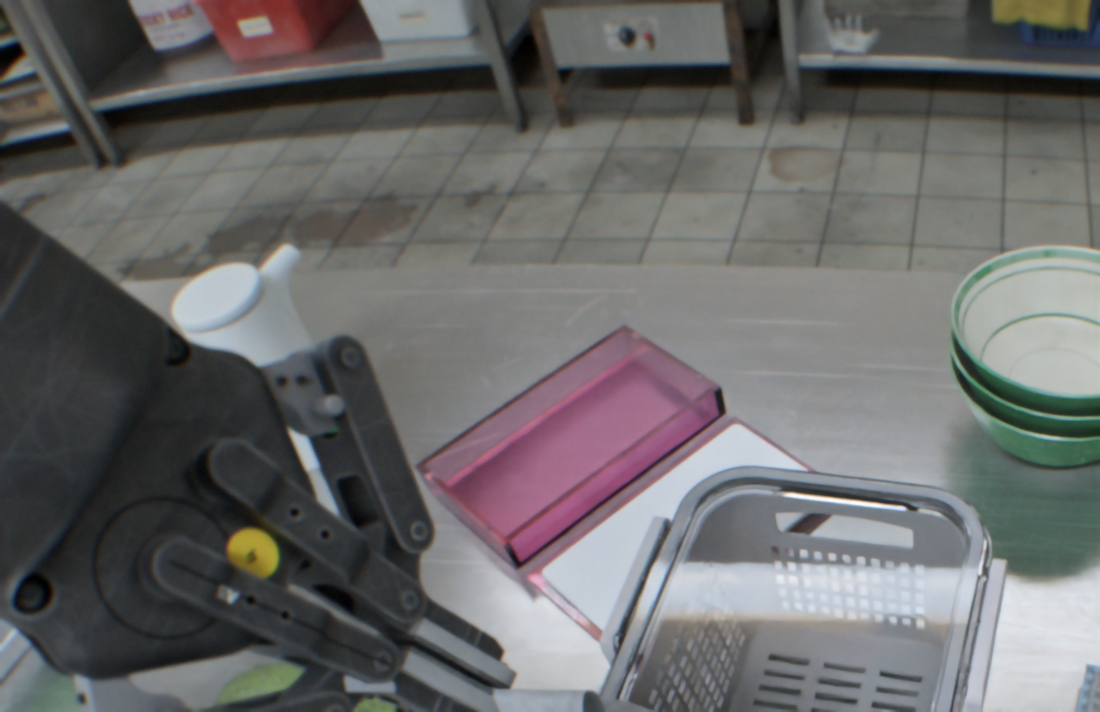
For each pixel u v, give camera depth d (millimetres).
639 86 2490
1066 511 610
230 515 210
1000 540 598
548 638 565
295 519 218
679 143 2323
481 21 2116
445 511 617
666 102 2437
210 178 2360
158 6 2218
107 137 2357
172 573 192
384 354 701
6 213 153
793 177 2228
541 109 2443
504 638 565
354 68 2224
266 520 212
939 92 2439
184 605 202
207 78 2247
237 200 2287
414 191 2254
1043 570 586
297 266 2112
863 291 725
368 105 2513
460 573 591
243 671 556
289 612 218
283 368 224
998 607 425
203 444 203
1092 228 2112
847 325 704
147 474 193
